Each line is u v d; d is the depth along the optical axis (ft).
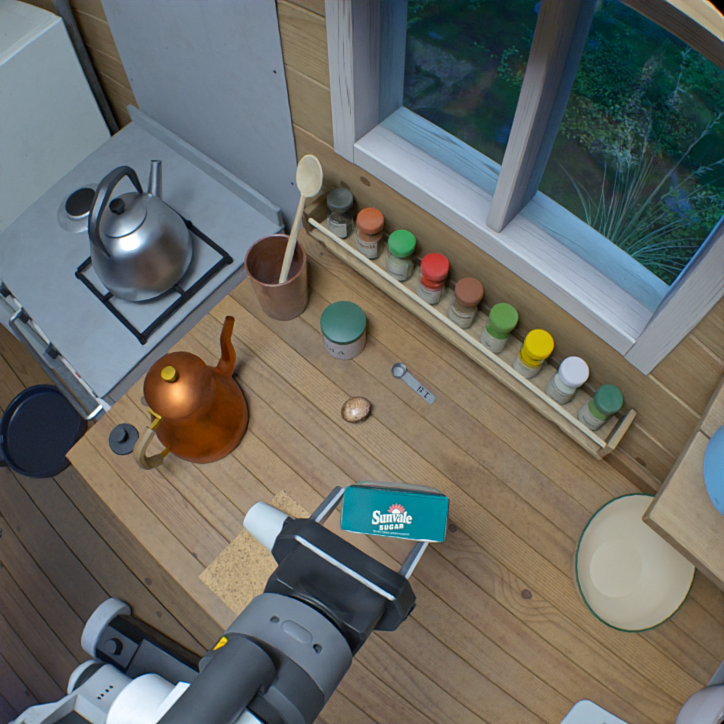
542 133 2.047
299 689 1.142
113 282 3.211
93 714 3.173
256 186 3.833
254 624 1.239
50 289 3.573
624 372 2.497
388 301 3.493
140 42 3.344
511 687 2.654
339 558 1.471
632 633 2.721
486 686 2.664
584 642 2.723
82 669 3.477
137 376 3.471
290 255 3.184
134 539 5.788
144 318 3.469
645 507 2.774
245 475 3.113
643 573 2.808
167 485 3.096
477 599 2.840
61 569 5.650
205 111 3.500
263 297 3.209
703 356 2.028
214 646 1.227
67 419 6.160
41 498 5.949
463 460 3.121
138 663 4.729
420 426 3.199
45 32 3.211
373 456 3.145
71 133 4.079
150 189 3.301
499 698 2.635
